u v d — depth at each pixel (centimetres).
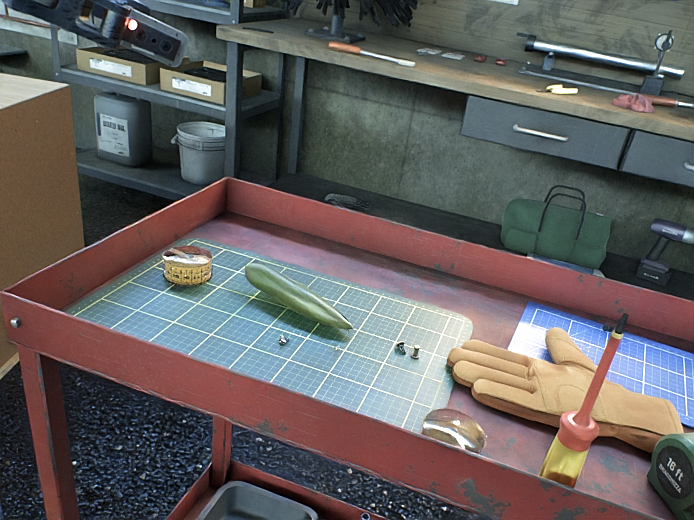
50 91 173.4
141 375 60.3
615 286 86.8
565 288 89.3
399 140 278.3
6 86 171.1
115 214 273.9
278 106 283.2
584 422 50.3
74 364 62.9
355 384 66.3
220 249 89.2
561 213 242.5
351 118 281.1
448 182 279.4
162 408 171.1
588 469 60.7
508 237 245.4
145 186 277.0
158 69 263.5
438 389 67.7
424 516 151.9
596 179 258.6
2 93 164.8
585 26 232.4
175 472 152.2
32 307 61.1
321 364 68.5
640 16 225.3
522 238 244.1
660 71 219.2
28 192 171.5
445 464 52.8
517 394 66.6
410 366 70.7
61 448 73.3
